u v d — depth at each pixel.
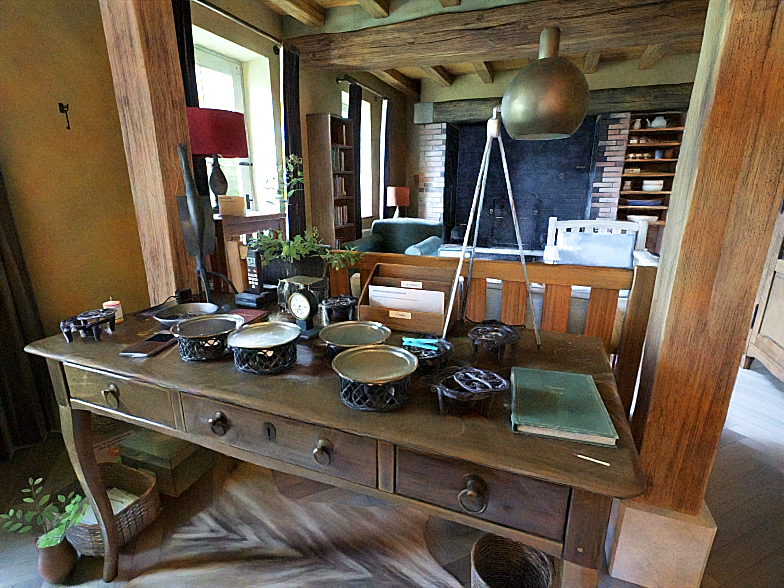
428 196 5.367
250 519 1.399
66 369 0.984
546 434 0.616
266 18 3.073
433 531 1.366
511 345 0.931
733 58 0.838
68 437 1.044
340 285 1.623
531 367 0.851
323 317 1.175
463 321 1.126
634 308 1.225
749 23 0.816
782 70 0.816
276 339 0.846
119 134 2.136
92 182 2.035
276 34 3.196
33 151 1.793
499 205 5.782
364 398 0.727
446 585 1.173
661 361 1.033
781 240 2.284
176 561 1.244
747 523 1.399
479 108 4.834
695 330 0.988
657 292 1.105
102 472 1.519
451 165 5.553
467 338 1.013
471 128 5.692
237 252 1.742
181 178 1.607
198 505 1.478
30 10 1.733
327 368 0.847
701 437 1.046
